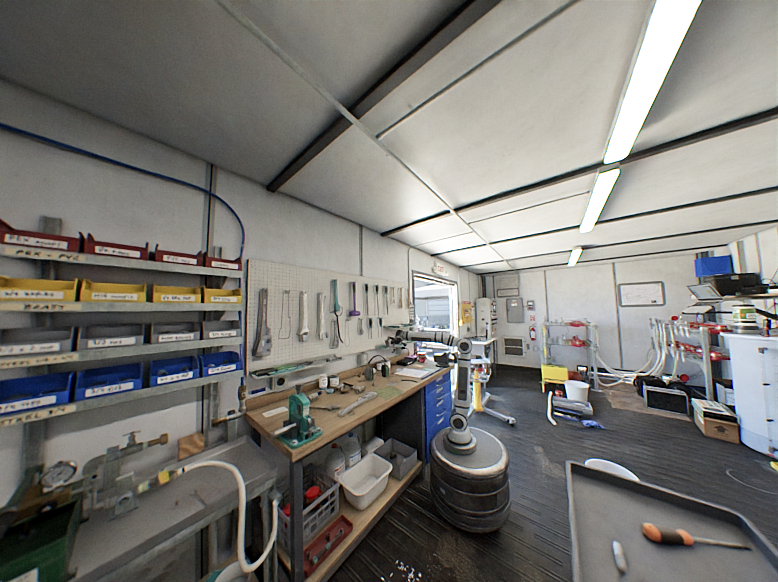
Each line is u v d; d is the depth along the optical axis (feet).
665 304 12.356
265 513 2.905
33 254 2.180
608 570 1.734
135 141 3.212
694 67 2.455
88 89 2.547
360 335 6.782
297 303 5.171
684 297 11.905
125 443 2.984
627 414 9.055
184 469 2.745
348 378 6.292
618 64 2.441
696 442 6.980
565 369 11.885
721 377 10.711
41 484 1.930
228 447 3.579
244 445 3.674
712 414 7.140
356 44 2.240
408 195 5.382
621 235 8.570
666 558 1.792
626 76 2.573
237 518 3.806
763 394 6.218
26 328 2.375
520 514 4.787
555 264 14.207
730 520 2.035
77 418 2.679
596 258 12.657
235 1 1.873
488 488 4.317
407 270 9.319
